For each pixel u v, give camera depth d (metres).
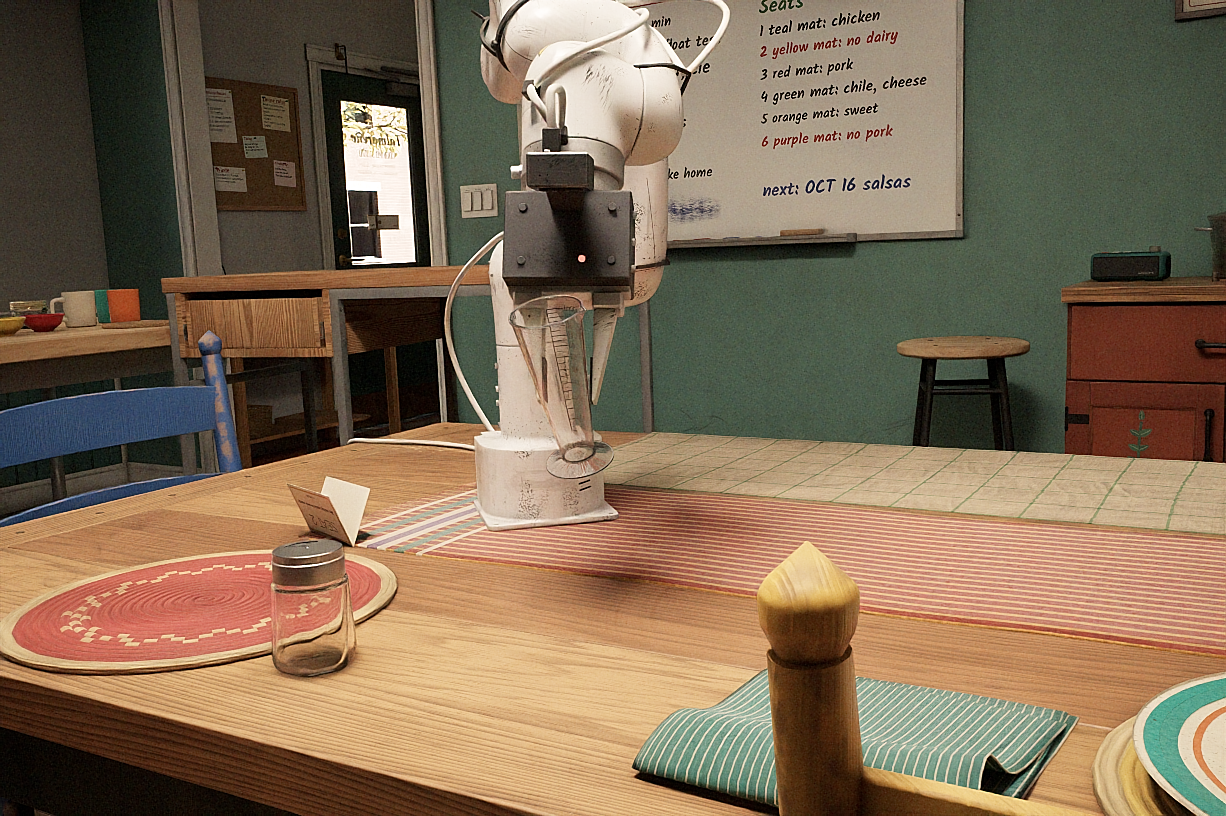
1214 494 1.138
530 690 0.703
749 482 1.279
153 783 0.805
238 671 0.756
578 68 0.830
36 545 1.123
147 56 4.894
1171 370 2.628
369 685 0.722
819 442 1.500
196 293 2.725
